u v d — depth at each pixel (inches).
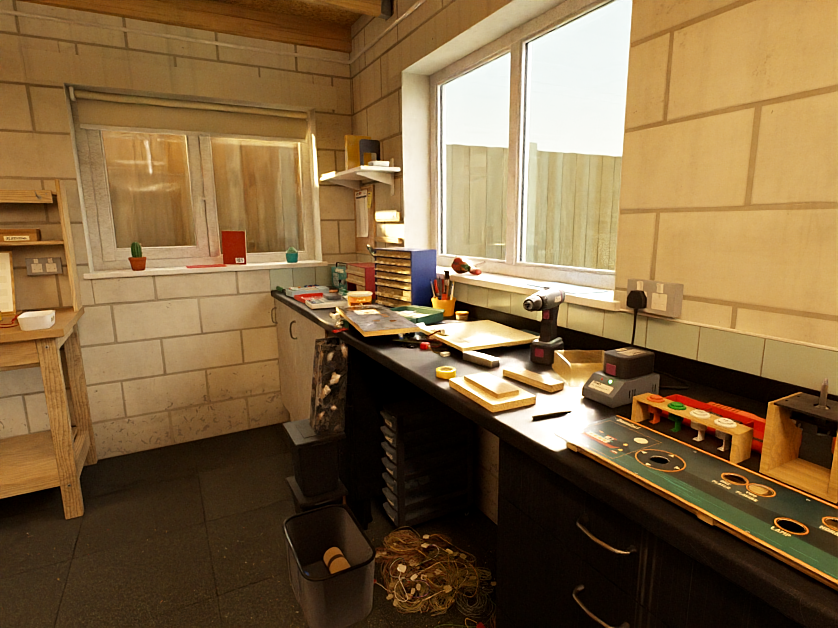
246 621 64.07
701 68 45.46
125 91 102.51
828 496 28.16
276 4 106.02
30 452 93.64
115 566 74.77
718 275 45.97
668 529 26.65
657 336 52.05
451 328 68.88
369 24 109.14
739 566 23.38
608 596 32.10
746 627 24.15
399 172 103.31
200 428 118.41
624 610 31.00
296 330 103.87
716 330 46.36
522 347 63.25
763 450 31.06
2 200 88.23
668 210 49.89
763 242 42.28
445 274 87.60
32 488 84.09
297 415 111.39
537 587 38.74
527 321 70.32
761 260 42.56
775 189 41.05
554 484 35.72
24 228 96.32
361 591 62.87
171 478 100.58
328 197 124.28
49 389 82.57
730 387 45.49
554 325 56.77
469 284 83.21
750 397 43.99
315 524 74.21
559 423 39.41
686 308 49.16
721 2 43.36
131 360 108.98
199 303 113.85
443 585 67.58
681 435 36.93
